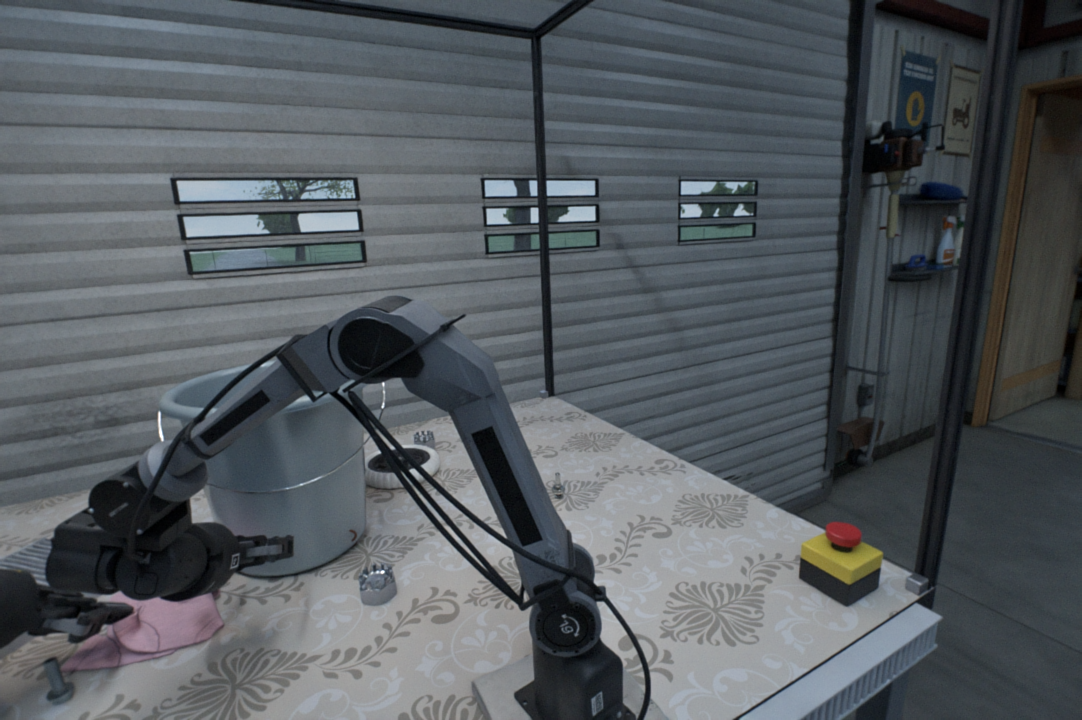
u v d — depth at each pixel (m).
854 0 2.171
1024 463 2.867
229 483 0.692
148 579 0.470
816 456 2.555
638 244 1.839
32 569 0.740
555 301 1.711
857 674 0.547
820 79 2.141
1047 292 3.470
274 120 1.260
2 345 1.083
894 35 2.374
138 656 0.605
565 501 0.927
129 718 0.528
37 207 1.079
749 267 2.107
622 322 1.857
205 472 0.475
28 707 0.544
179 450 0.437
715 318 2.069
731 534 0.804
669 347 1.981
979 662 1.606
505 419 0.425
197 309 1.246
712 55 1.852
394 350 0.390
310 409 0.697
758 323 2.196
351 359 0.393
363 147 1.359
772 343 2.263
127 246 1.166
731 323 2.127
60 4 1.045
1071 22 2.674
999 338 3.277
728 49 1.879
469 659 0.589
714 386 2.130
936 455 0.628
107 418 1.194
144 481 0.437
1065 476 2.702
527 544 0.444
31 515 0.954
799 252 2.256
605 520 0.860
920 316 2.933
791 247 2.223
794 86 2.071
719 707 0.515
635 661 0.576
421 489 0.431
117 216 1.147
